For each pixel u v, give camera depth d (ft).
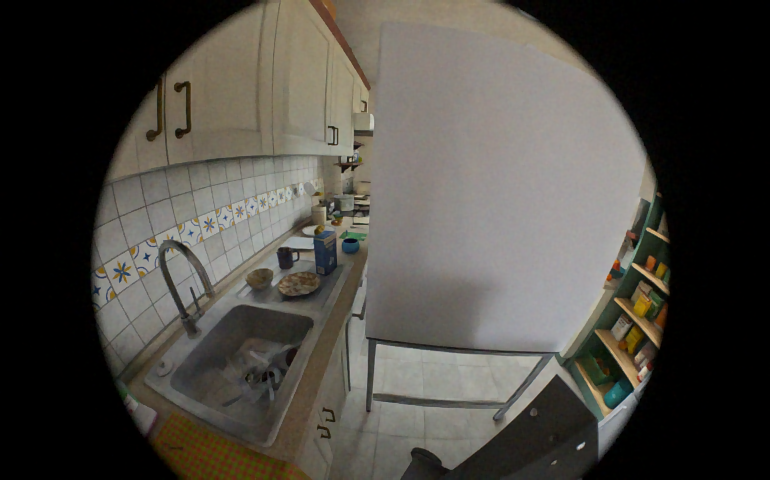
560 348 2.588
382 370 5.053
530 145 1.520
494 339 2.611
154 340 1.592
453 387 4.677
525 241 1.943
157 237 1.626
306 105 2.519
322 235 3.093
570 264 1.975
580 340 4.517
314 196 5.840
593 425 0.665
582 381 4.235
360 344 5.007
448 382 4.802
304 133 2.683
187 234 2.040
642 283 3.161
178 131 0.910
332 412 2.231
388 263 2.259
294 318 2.474
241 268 3.122
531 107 1.361
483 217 1.897
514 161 1.614
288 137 2.281
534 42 2.837
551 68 1.137
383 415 4.031
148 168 0.785
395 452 3.355
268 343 2.655
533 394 4.351
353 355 4.034
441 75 1.372
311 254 3.905
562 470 0.674
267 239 3.839
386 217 2.022
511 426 1.265
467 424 3.843
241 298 2.609
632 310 3.168
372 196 1.941
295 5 1.461
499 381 4.782
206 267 2.413
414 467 2.830
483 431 3.673
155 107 0.683
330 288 3.000
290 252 3.286
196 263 1.393
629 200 1.491
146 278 1.526
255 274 2.933
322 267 3.207
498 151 1.599
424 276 2.281
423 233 2.053
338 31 2.648
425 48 1.273
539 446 0.994
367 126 5.104
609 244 1.774
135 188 1.259
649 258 2.808
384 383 4.730
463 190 1.808
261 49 1.347
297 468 1.116
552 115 1.348
